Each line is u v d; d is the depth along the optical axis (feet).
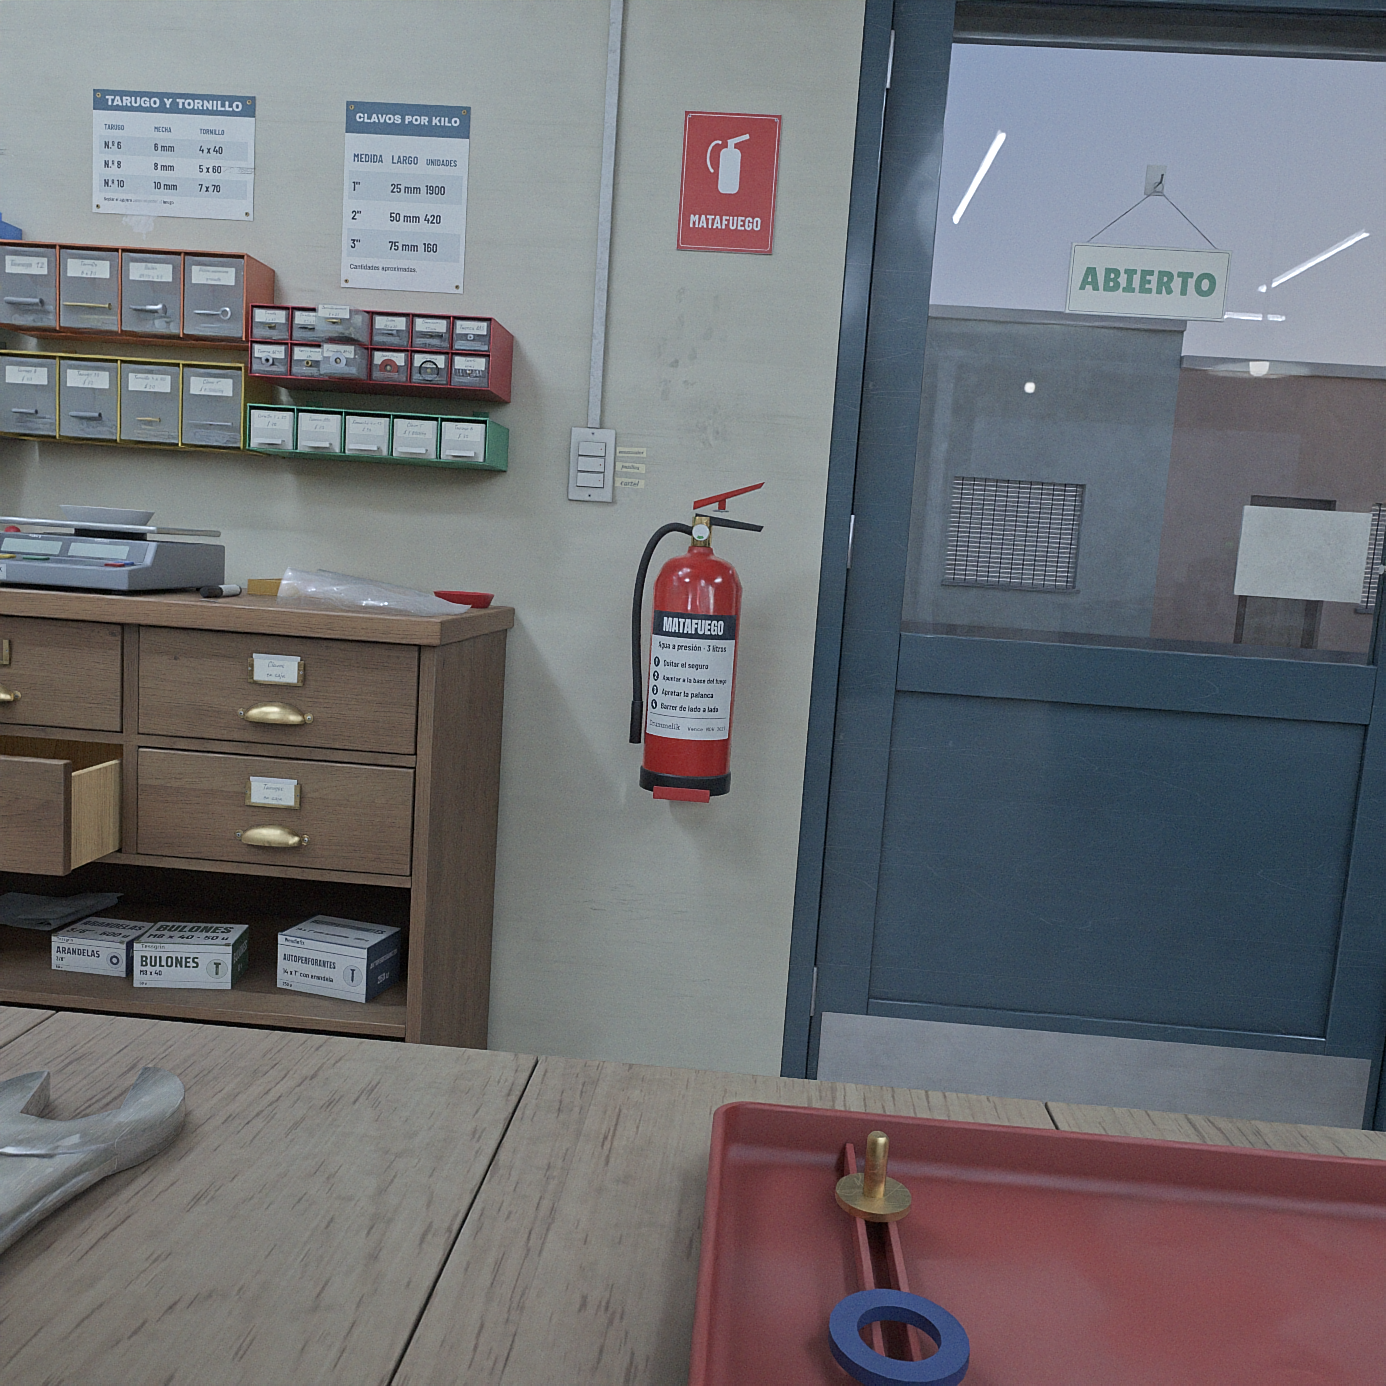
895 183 6.301
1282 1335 0.779
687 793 6.048
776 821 6.644
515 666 6.633
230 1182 0.899
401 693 5.207
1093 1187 0.945
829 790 6.709
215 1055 1.114
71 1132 0.901
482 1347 0.734
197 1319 0.742
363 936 5.757
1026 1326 0.770
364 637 5.128
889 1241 0.825
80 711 5.309
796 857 6.660
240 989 5.702
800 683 6.545
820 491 6.416
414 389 6.164
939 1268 0.828
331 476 6.573
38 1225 0.829
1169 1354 0.751
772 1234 0.856
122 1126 0.915
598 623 6.576
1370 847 6.552
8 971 5.730
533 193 6.328
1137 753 6.611
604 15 6.200
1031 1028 6.792
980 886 6.754
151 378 6.211
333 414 6.242
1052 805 6.674
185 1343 0.719
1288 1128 1.113
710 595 5.970
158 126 6.405
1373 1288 0.839
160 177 6.436
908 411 6.434
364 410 6.519
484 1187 0.916
